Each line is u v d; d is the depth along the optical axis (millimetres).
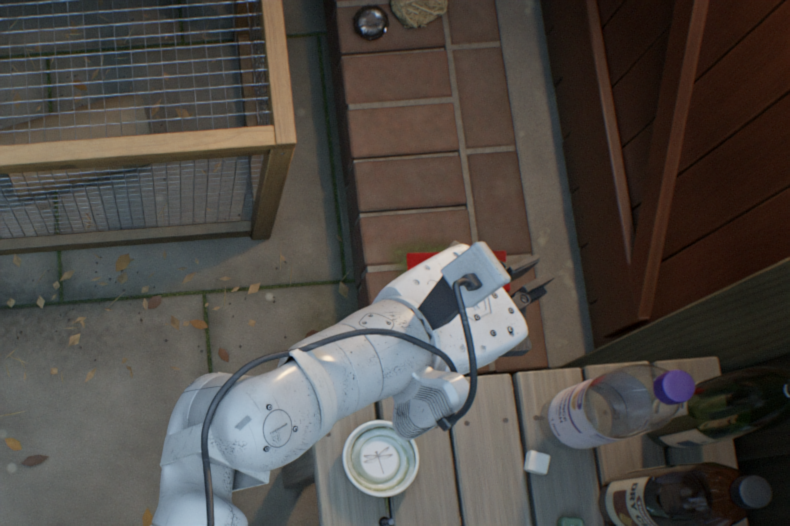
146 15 2134
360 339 748
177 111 2096
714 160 1383
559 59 1827
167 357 2002
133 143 1555
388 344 752
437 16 1960
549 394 1249
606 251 1695
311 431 707
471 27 1955
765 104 1258
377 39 1951
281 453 684
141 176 2071
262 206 1839
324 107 2100
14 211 2058
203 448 676
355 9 1964
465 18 1958
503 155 1907
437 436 1240
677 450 1236
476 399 1248
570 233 1881
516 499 1226
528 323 1849
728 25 1325
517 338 810
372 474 1223
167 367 1998
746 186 1313
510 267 856
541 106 1927
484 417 1244
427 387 762
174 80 2109
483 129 1918
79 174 1971
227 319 2016
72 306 2021
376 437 1231
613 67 1663
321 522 1224
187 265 2036
